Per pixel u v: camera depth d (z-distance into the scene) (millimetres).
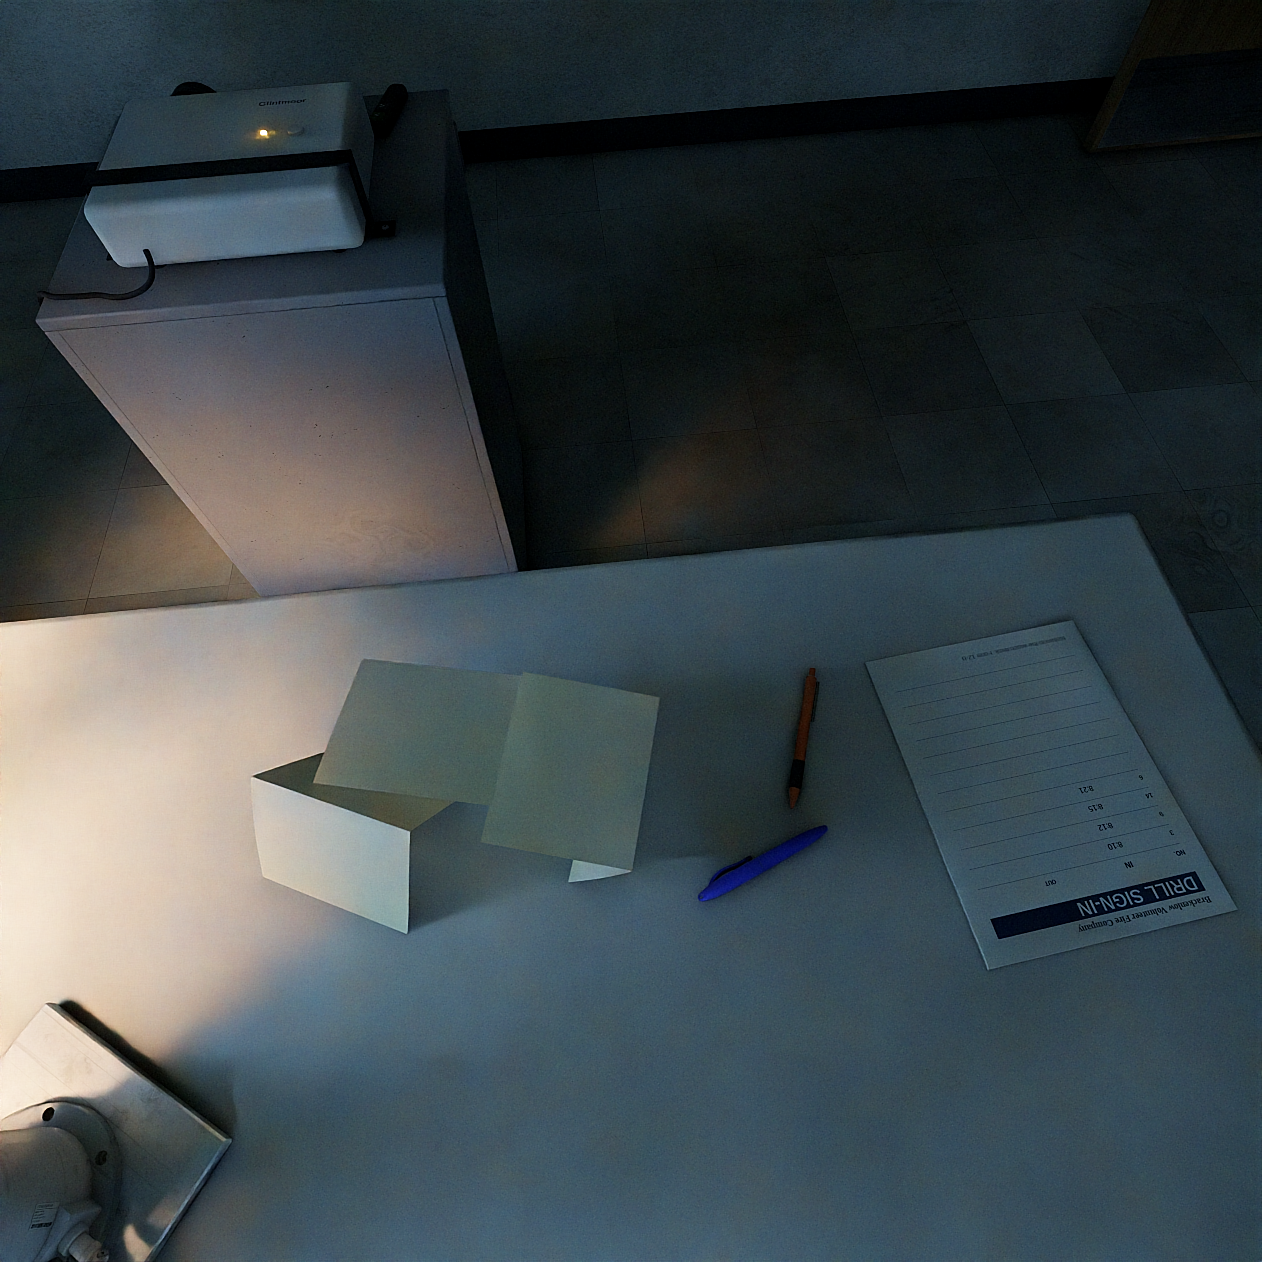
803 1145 575
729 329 2082
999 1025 610
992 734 725
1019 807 690
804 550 835
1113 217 2273
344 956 647
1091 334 2036
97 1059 604
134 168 947
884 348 2031
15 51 2117
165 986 640
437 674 662
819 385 1972
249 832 701
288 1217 562
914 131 2517
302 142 970
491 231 2318
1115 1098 584
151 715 760
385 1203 564
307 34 2150
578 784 607
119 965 648
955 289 2137
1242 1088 585
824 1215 554
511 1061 606
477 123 2393
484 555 1481
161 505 1836
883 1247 544
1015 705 738
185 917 666
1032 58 2393
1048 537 835
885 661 765
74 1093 593
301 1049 614
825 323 2084
